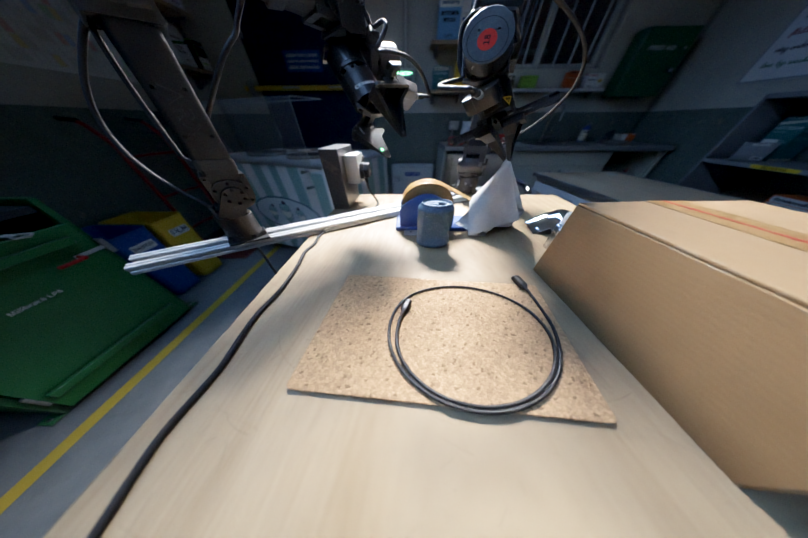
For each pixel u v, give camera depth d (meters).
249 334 0.261
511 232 0.498
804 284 0.135
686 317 0.174
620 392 0.203
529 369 0.219
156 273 1.274
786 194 1.163
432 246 0.428
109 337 0.943
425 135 2.220
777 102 1.150
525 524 0.137
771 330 0.134
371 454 0.166
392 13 1.611
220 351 0.242
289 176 1.266
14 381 0.716
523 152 1.865
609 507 0.143
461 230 0.503
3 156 0.973
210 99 0.318
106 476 0.156
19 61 1.008
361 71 0.337
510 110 0.339
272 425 0.182
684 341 0.176
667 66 1.698
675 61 1.676
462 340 0.248
